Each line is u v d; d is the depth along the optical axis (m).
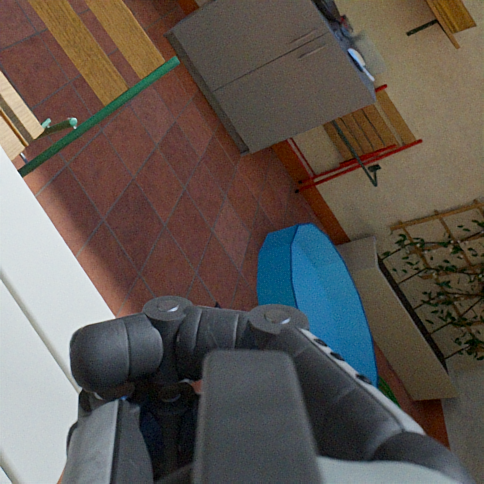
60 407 0.500
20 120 0.964
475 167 2.530
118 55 2.114
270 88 2.370
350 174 2.824
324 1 2.458
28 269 0.550
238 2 2.307
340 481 0.061
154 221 1.747
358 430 0.080
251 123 2.470
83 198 1.531
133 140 1.893
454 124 2.510
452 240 2.610
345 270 2.492
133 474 0.096
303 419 0.052
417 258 2.808
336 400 0.088
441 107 2.512
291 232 2.238
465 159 2.539
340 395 0.088
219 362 0.064
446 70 2.450
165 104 2.226
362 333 2.339
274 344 0.109
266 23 2.281
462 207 2.600
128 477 0.094
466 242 2.581
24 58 1.637
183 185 2.011
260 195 2.527
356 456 0.077
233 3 2.319
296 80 2.304
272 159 2.888
